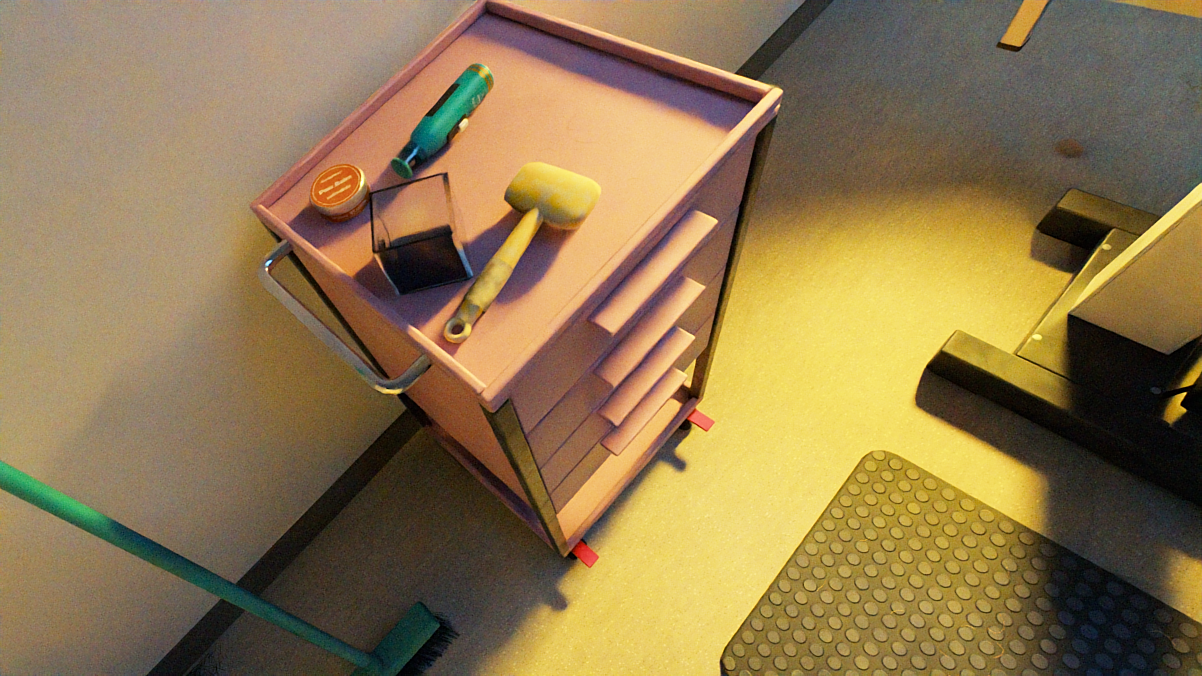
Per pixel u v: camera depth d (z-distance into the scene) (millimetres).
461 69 775
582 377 670
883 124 1481
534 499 792
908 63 1544
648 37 1203
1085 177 1281
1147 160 1261
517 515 1192
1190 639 906
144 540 741
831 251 1365
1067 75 1403
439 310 605
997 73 1458
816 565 1084
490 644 1184
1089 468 1045
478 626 1205
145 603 1109
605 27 1093
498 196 654
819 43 1658
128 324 769
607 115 664
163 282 770
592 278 552
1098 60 1399
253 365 960
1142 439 980
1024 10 780
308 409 1120
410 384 569
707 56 1409
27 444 766
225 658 1322
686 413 1184
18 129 575
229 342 900
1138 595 945
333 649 1017
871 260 1329
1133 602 943
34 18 537
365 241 679
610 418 768
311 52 734
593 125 663
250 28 669
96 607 1024
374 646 1244
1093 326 1077
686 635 1098
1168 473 972
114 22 579
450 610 1235
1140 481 1017
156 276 758
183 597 1180
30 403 738
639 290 580
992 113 1412
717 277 815
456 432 962
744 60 1553
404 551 1320
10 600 888
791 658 1032
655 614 1128
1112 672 913
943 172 1378
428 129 685
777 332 1313
